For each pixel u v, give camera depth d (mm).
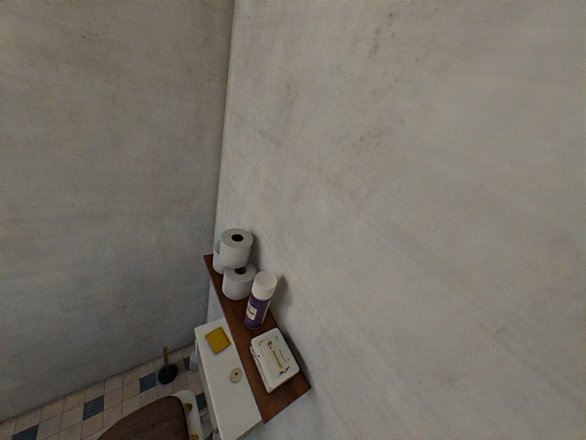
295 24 477
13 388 1139
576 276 198
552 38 195
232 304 723
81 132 698
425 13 273
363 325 412
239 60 729
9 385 1115
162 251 1133
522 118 215
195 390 1586
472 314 267
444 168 274
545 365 221
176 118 816
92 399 1404
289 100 525
